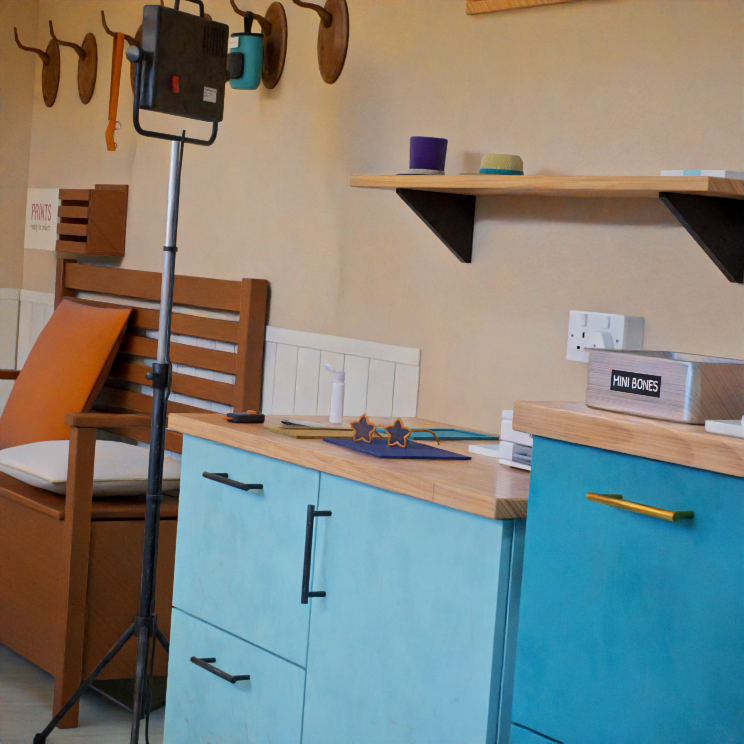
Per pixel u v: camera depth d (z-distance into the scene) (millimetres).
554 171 3221
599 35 3124
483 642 2485
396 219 3661
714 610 2041
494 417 3356
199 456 3238
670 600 2104
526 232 3287
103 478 4047
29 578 4118
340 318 3838
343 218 3838
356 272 3787
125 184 4781
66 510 3918
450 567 2558
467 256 3426
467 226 3420
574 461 2262
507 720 2490
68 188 5133
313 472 2892
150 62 3471
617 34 3082
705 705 2049
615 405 2241
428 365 3547
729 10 2850
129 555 3987
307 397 3940
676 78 2952
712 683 2040
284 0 4084
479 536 2500
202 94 3628
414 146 3355
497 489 2524
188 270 4464
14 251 5397
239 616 3093
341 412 3307
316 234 3934
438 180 3175
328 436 3033
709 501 2052
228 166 4296
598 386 2268
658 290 2975
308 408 3935
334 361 3846
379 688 2708
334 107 3883
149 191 4670
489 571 2478
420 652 2617
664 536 2116
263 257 4136
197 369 4398
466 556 2525
